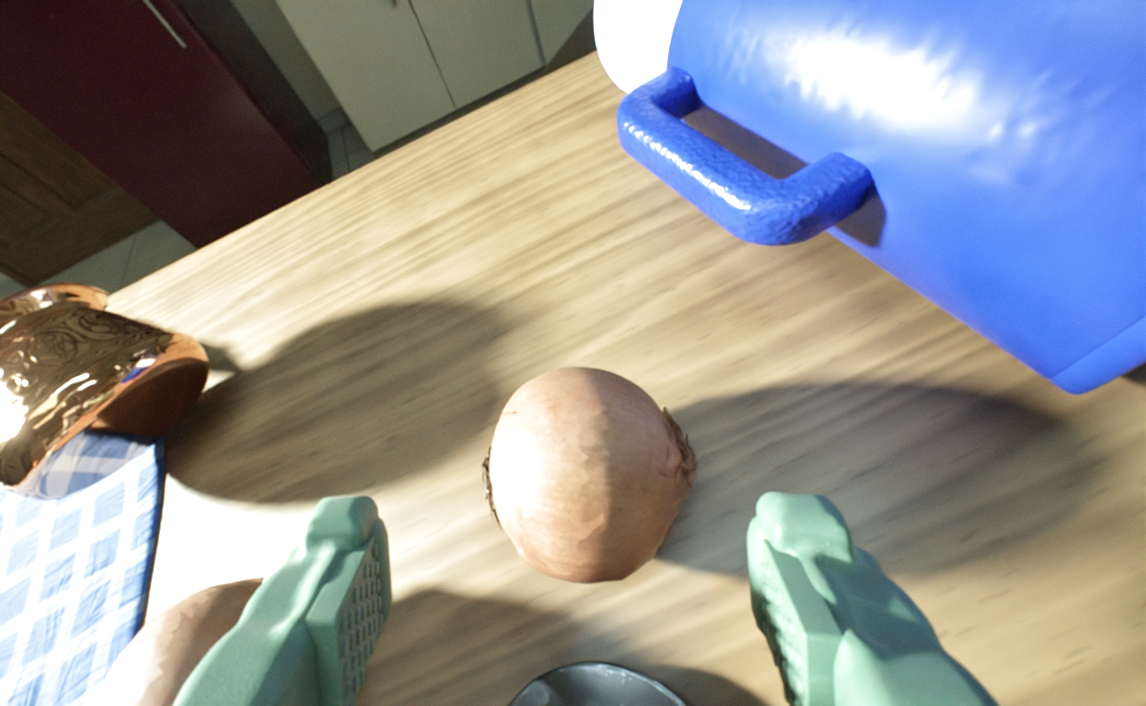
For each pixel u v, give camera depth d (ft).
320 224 1.258
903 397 0.608
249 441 0.909
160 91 4.610
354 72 5.462
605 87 1.208
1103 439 0.519
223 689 0.218
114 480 0.956
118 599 0.794
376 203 1.231
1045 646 0.446
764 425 0.642
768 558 0.298
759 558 0.316
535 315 0.868
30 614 0.835
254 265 1.246
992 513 0.515
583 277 0.883
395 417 0.836
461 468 0.744
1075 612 0.452
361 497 0.370
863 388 0.629
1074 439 0.528
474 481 0.725
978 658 0.457
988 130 0.406
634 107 0.682
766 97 0.588
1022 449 0.538
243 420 0.945
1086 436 0.526
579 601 0.593
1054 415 0.546
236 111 4.967
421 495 0.739
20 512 0.992
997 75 0.396
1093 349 0.397
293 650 0.243
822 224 0.526
